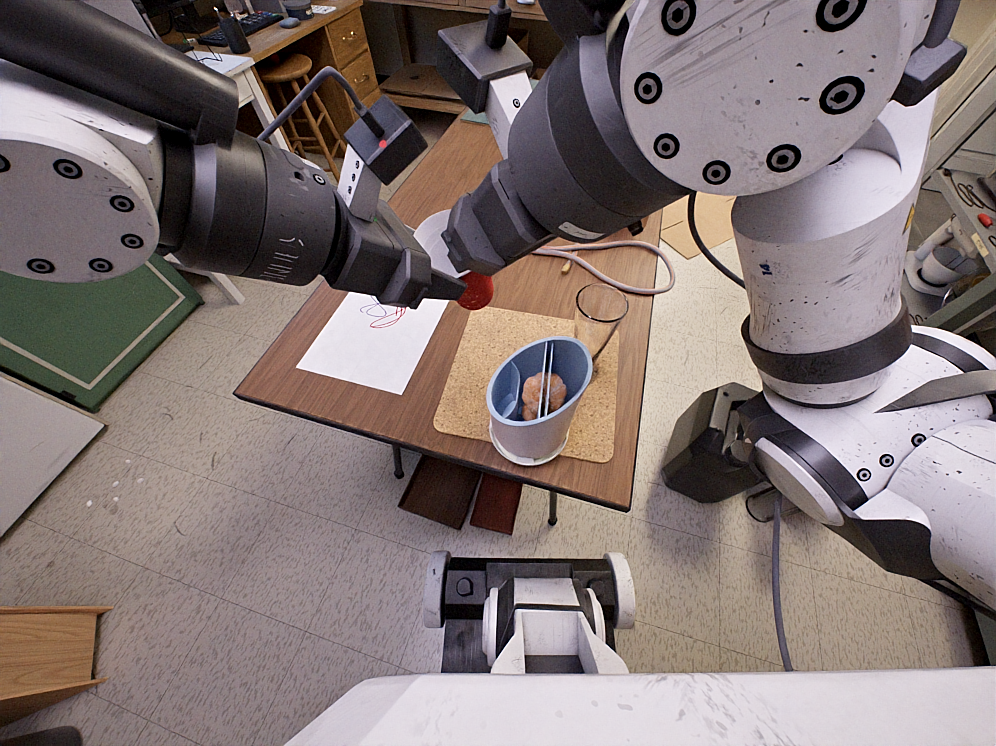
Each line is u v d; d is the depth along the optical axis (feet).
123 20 4.127
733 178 0.362
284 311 5.720
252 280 6.068
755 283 0.599
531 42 8.514
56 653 3.029
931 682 0.198
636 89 0.339
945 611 3.740
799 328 0.603
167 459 4.410
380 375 2.145
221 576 3.764
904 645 3.577
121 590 3.665
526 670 1.560
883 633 3.630
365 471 4.400
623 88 0.345
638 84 0.334
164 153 0.596
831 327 0.577
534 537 4.053
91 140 0.473
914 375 0.697
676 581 3.851
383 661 3.429
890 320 0.583
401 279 0.945
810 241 0.474
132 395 4.864
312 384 2.102
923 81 0.280
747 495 4.356
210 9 6.102
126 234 0.526
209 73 0.583
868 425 0.701
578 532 4.092
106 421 4.585
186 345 5.327
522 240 0.734
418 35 8.998
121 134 0.515
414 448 1.929
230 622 3.554
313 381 2.113
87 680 3.175
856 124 0.277
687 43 0.290
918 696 0.189
